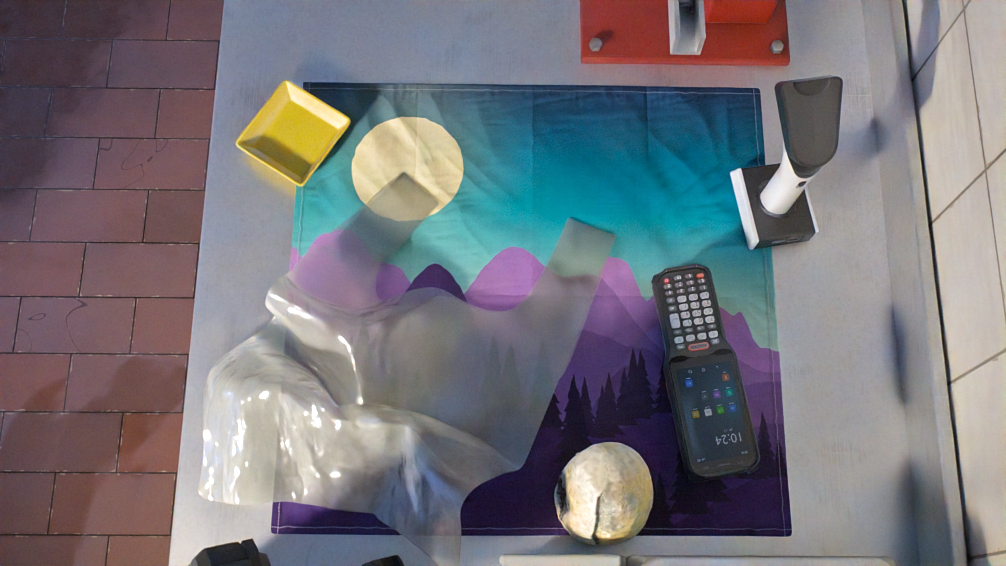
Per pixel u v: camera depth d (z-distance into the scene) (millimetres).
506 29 1200
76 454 1893
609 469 921
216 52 2134
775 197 1086
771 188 1084
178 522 1033
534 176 1146
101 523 1858
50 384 1929
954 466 984
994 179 924
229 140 1153
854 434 1072
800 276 1120
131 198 2038
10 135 2072
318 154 1142
